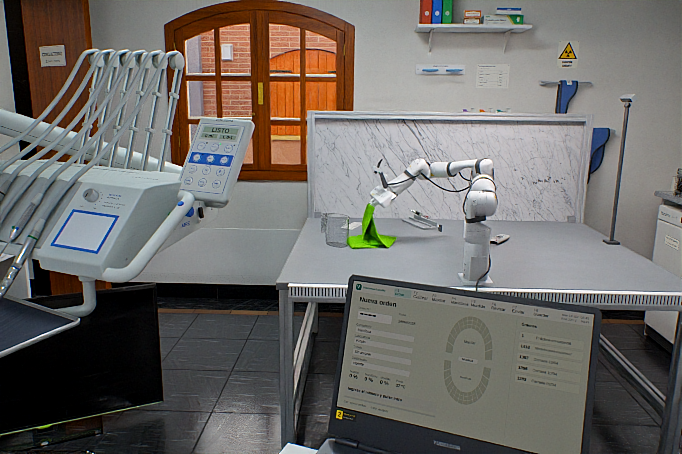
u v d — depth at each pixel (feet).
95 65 5.482
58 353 7.578
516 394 2.799
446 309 2.983
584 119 10.092
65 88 5.418
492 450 2.806
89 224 4.068
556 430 2.711
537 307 2.818
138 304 7.906
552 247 8.687
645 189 12.319
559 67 11.830
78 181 4.466
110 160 5.569
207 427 7.962
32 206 4.298
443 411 2.917
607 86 11.883
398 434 2.987
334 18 11.723
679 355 6.898
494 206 6.610
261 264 12.965
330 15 11.713
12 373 7.382
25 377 7.460
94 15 11.957
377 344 3.095
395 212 10.726
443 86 12.007
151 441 7.619
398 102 12.113
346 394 3.121
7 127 5.766
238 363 9.917
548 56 11.797
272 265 12.961
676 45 11.658
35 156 4.739
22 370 7.427
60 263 3.967
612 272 7.420
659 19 11.562
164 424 8.022
